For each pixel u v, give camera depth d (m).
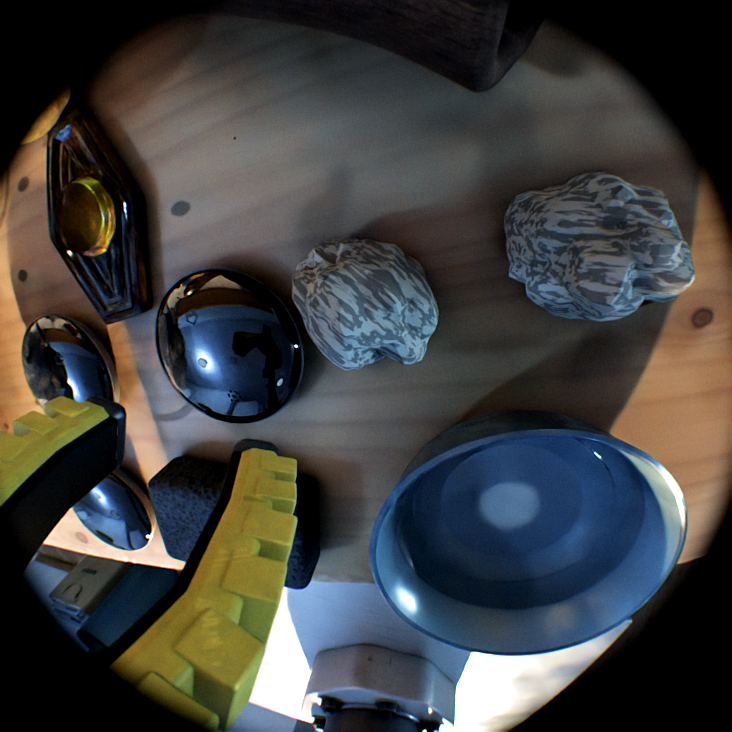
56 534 0.283
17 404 0.233
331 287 0.109
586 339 0.143
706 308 0.128
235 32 0.129
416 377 0.164
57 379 0.183
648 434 0.150
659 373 0.141
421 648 0.311
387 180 0.139
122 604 1.205
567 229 0.095
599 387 0.149
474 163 0.130
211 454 0.205
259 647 0.051
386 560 0.147
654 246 0.085
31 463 0.069
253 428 0.192
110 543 0.231
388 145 0.134
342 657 0.321
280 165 0.145
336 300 0.108
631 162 0.118
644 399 0.146
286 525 0.078
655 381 0.142
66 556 1.700
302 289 0.120
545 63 0.113
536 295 0.115
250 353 0.153
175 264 0.169
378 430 0.177
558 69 0.113
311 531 0.182
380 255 0.119
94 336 0.188
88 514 0.220
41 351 0.181
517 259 0.121
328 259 0.123
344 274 0.111
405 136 0.132
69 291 0.188
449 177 0.134
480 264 0.142
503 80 0.118
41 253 0.184
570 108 0.117
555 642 0.140
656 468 0.102
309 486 0.184
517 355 0.151
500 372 0.155
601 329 0.141
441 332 0.155
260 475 0.093
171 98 0.143
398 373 0.165
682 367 0.138
